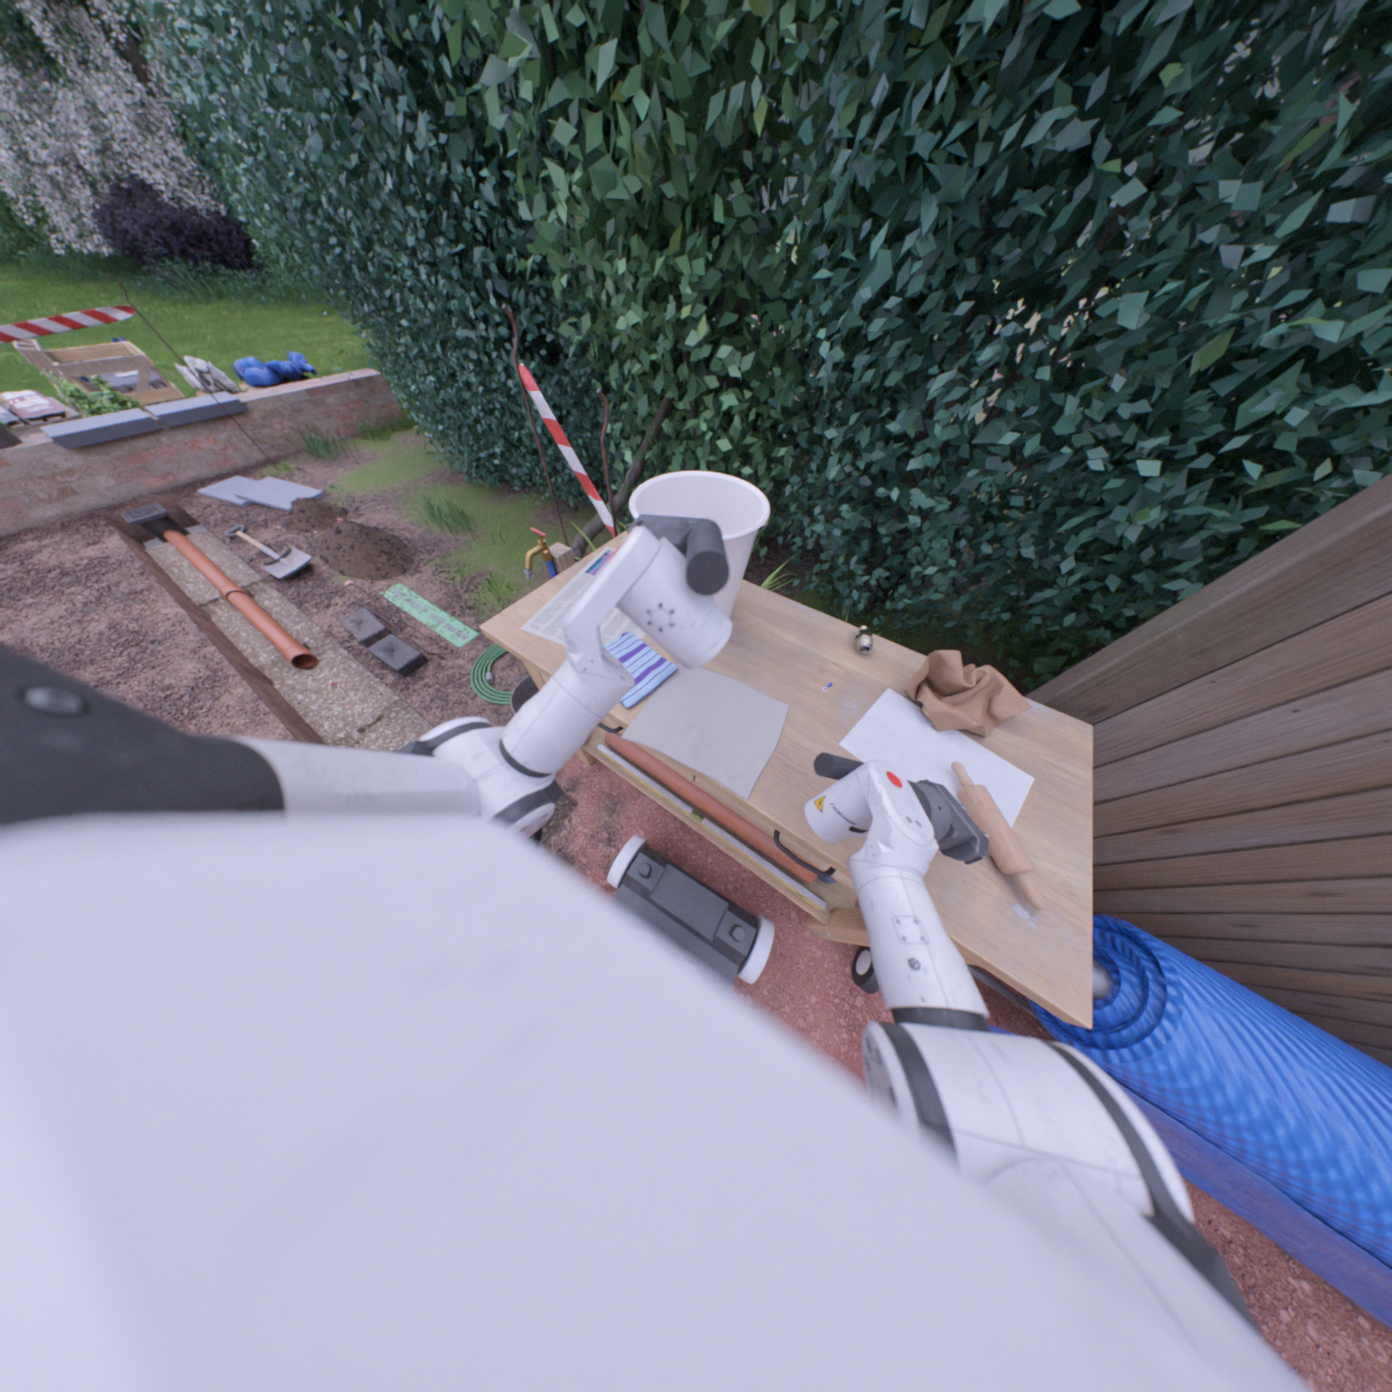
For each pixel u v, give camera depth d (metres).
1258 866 0.712
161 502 2.885
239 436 3.115
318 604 2.124
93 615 2.042
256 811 0.131
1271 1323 0.771
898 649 0.779
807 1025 1.044
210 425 2.969
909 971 0.263
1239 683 0.544
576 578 0.914
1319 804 0.587
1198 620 0.522
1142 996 0.641
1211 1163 0.639
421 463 3.327
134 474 2.800
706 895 1.074
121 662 1.835
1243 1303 0.137
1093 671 0.647
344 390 3.483
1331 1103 0.523
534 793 0.310
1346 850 0.609
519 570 2.353
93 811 0.077
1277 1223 0.658
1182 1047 0.571
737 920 1.020
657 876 1.085
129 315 2.336
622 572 0.242
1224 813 0.684
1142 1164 0.166
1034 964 0.451
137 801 0.084
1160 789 0.718
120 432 2.645
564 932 0.056
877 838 0.333
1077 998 0.432
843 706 0.686
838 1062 1.000
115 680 1.766
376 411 3.744
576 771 1.512
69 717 0.090
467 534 2.610
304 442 3.442
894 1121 0.051
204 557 2.655
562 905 0.061
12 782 0.071
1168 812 0.743
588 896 0.066
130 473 2.784
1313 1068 0.541
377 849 0.055
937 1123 0.184
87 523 2.617
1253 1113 0.543
